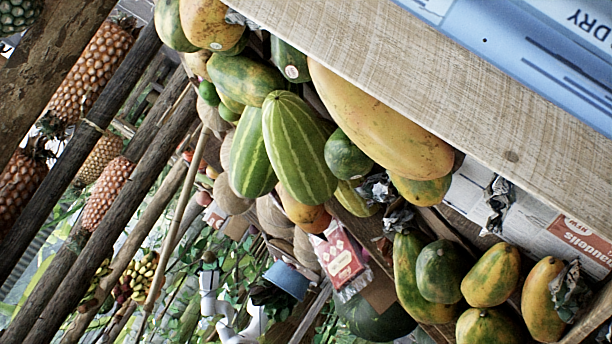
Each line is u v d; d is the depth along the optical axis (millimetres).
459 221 2945
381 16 2550
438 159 2634
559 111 2538
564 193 2526
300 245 4102
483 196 2826
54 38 2608
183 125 4784
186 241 14194
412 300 3226
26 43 2617
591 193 2527
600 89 2518
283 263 7631
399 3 2546
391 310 3975
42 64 2607
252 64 3057
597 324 2782
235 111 3318
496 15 2527
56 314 4734
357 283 3889
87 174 6428
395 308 3976
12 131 2611
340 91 2615
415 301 3224
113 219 4758
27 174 3571
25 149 3607
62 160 3554
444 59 2544
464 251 3032
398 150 2619
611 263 2774
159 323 13833
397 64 2543
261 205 4227
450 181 2760
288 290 7590
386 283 3885
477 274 2917
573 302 2816
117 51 3623
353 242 3703
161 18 2927
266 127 2962
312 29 2548
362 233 3362
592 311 2803
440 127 2535
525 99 2540
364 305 4019
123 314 9687
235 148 3279
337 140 2849
